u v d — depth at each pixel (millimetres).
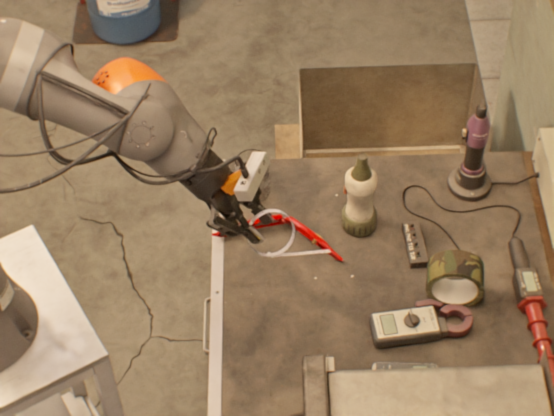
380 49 3963
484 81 3837
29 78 1580
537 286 2085
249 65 3925
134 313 3222
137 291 3275
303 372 1703
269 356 2053
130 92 1622
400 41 3989
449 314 2087
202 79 3883
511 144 2817
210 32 4051
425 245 2218
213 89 3848
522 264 2130
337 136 2917
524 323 2087
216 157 1731
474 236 2230
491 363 2030
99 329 3188
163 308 3231
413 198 2302
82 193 3541
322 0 4157
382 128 2896
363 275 2173
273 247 2226
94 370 2117
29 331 2127
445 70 2740
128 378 3075
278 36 4026
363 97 2807
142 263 3344
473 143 2193
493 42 3971
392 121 2877
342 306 2124
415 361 2037
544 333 2024
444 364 2031
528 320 2062
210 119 3749
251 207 1807
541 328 2030
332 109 2838
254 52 3971
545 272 2165
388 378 1706
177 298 3254
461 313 2078
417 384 1698
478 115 2149
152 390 3047
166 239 3404
